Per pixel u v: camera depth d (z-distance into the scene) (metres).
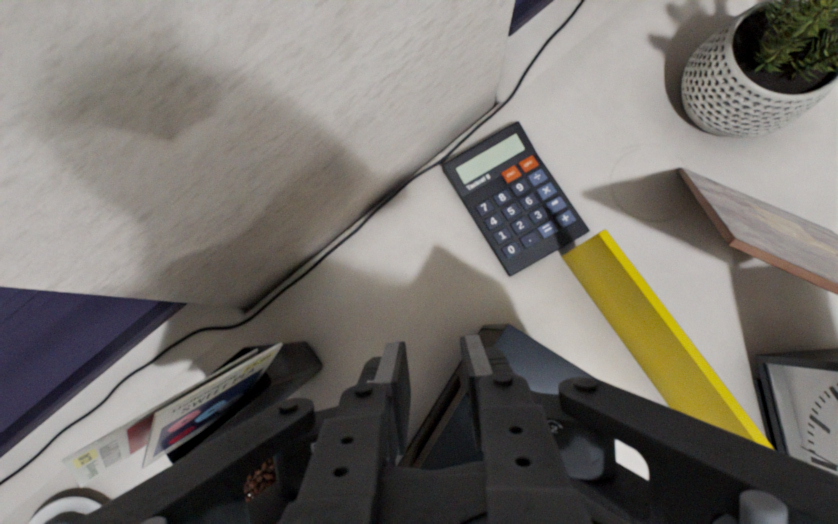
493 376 0.103
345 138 0.332
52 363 0.395
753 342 0.411
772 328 0.410
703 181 0.405
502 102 0.487
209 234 0.312
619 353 0.425
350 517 0.053
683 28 0.472
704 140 0.449
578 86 0.477
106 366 0.436
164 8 0.164
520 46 0.495
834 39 0.348
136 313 0.422
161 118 0.203
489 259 0.458
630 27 0.481
